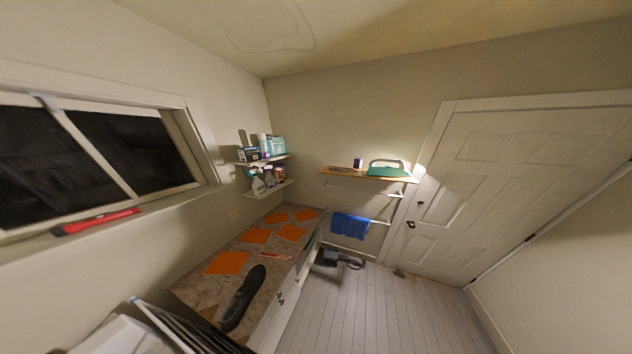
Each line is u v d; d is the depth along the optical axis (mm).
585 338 591
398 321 1018
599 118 540
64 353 431
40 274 375
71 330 435
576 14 428
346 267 1431
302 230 1039
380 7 410
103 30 393
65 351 432
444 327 987
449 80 634
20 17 304
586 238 638
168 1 396
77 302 436
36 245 375
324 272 1377
